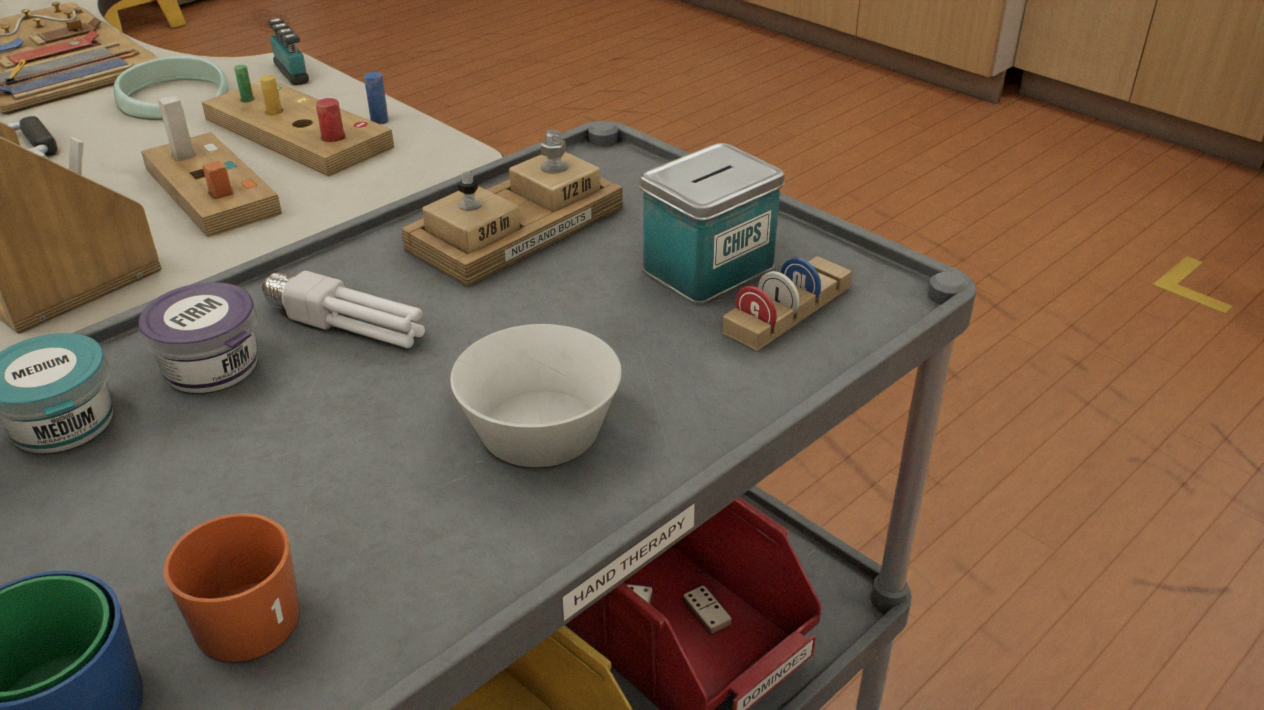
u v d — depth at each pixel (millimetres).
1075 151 3028
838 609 1107
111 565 673
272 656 618
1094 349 2301
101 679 547
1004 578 1802
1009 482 1983
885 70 3486
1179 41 2876
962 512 1923
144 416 786
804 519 1191
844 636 1080
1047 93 3274
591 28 3793
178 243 1192
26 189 1011
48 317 1074
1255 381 2212
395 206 1003
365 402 797
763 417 781
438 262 934
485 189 1053
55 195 1034
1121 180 2893
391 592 654
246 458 750
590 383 780
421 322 877
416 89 3389
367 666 612
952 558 1838
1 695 522
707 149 919
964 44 3187
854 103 3288
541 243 960
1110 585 1789
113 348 852
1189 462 2022
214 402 798
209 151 1313
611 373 754
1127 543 1862
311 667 612
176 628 634
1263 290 2474
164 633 631
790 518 1196
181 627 635
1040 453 2044
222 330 783
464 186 922
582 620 1061
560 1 4012
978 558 1837
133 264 1121
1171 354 2285
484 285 919
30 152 1001
